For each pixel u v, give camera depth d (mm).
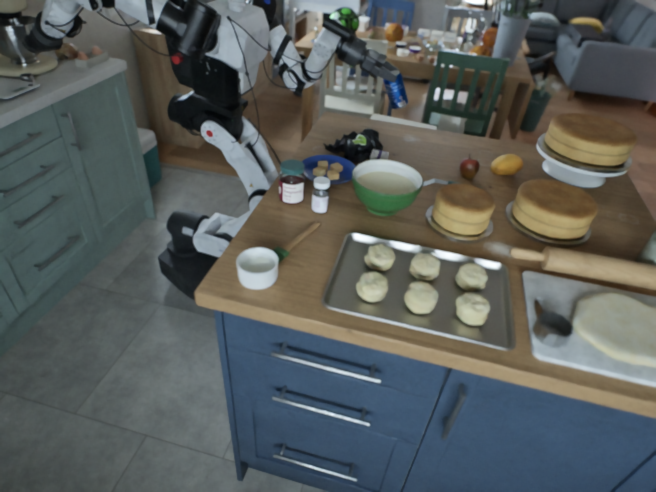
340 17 3172
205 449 1577
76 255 2051
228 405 1209
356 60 1438
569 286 998
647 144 4021
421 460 1128
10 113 1553
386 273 1005
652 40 4463
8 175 1619
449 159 1483
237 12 1422
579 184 1387
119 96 2109
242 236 1079
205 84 1524
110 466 1510
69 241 1999
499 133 3114
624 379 818
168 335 1963
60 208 1897
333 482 1330
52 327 1955
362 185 1183
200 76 1507
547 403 881
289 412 1150
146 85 3153
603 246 1148
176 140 3374
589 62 4519
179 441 1594
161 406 1695
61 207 1903
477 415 973
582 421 898
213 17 1268
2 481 1451
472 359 833
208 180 3019
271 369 1053
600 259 1012
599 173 1311
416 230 1148
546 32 5573
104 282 2194
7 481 1452
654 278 991
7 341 1832
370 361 941
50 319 1990
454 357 839
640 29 4855
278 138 3607
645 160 3747
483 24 3731
